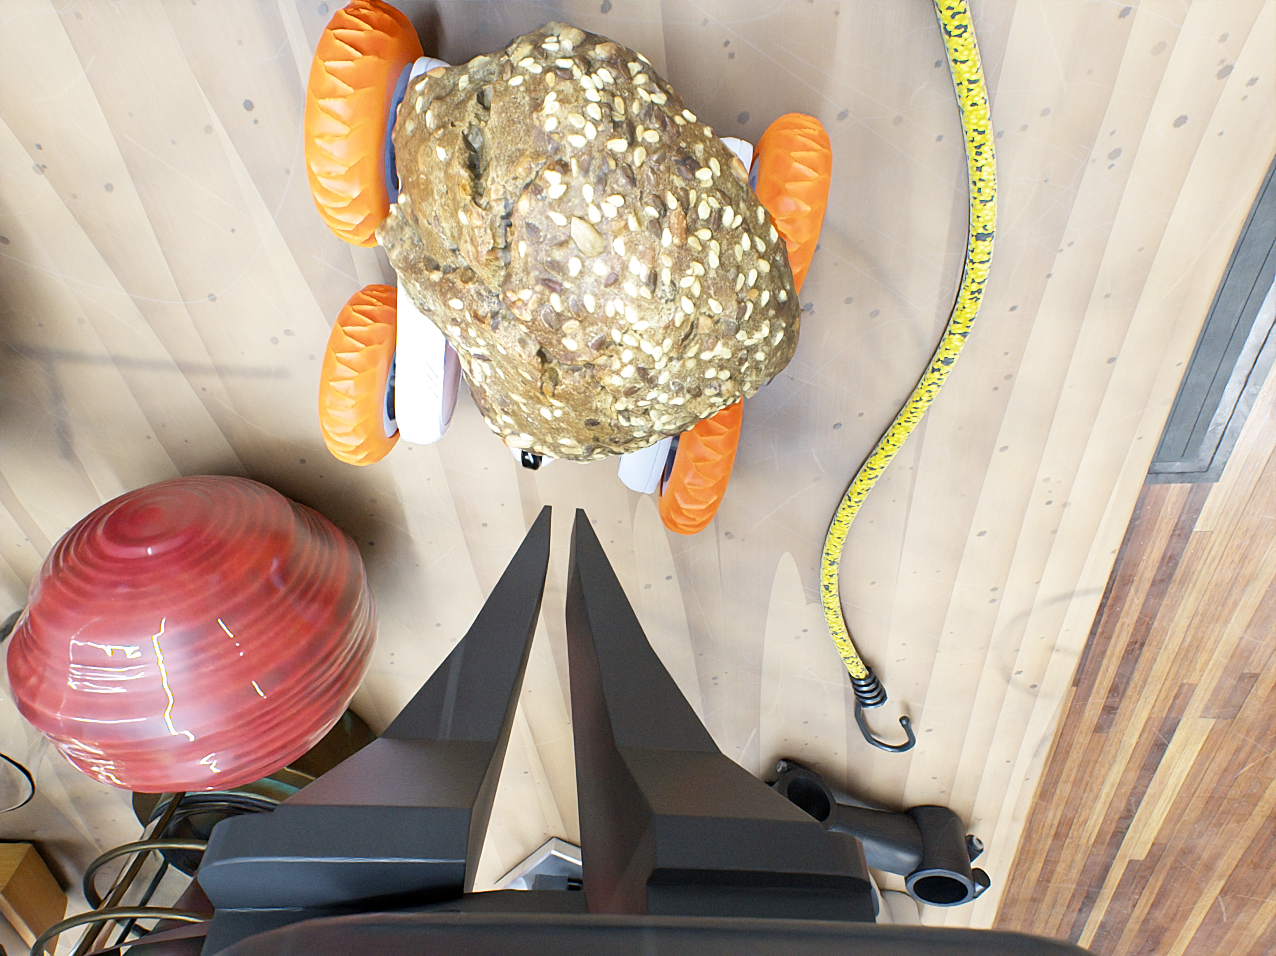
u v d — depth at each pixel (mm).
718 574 386
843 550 370
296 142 278
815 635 406
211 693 289
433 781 104
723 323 203
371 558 397
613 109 186
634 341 202
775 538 369
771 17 245
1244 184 265
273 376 336
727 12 245
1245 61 246
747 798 109
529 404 231
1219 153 260
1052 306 293
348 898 102
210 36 261
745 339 207
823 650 413
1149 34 243
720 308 199
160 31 262
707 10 245
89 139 284
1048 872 2111
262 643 298
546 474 357
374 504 375
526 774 502
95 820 568
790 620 401
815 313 300
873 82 254
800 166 220
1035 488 341
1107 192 269
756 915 102
